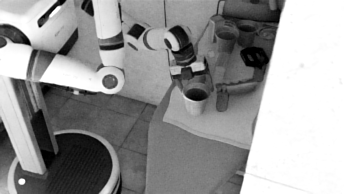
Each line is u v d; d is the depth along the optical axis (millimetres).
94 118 2569
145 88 2586
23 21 1189
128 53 2438
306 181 560
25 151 1810
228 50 1590
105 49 1196
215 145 1281
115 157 2021
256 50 1609
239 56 1607
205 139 1298
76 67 1202
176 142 1288
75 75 1201
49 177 1933
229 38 1626
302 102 473
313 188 564
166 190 1160
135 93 2654
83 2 1470
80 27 2444
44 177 1918
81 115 2587
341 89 441
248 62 1539
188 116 1369
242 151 1264
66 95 2719
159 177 1192
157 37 1281
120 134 2474
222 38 1629
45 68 1181
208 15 2053
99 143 2085
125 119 2564
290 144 525
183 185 1173
